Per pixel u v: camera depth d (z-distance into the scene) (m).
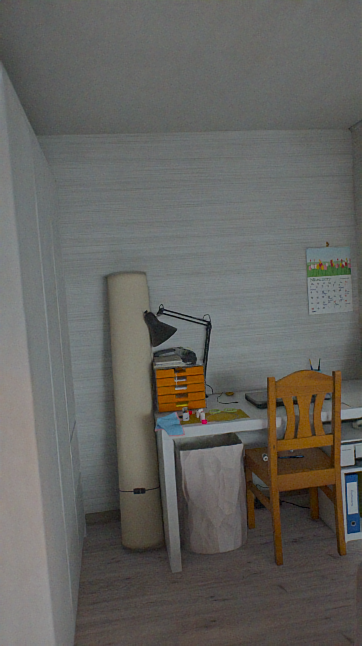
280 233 3.121
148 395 2.757
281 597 2.211
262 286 3.125
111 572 2.497
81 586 2.395
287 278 3.147
